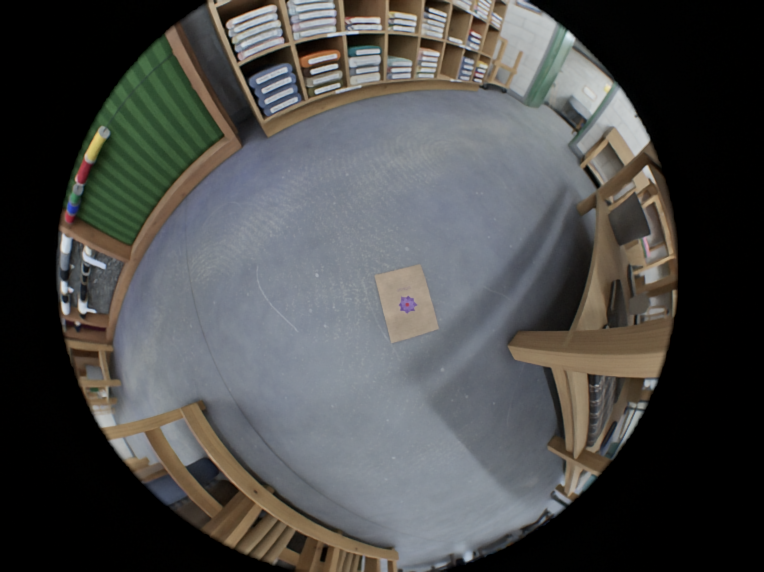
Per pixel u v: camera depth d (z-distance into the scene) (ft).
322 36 0.886
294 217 1.697
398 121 2.151
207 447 0.652
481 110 2.487
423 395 1.231
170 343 1.311
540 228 1.630
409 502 0.756
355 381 1.287
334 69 1.569
